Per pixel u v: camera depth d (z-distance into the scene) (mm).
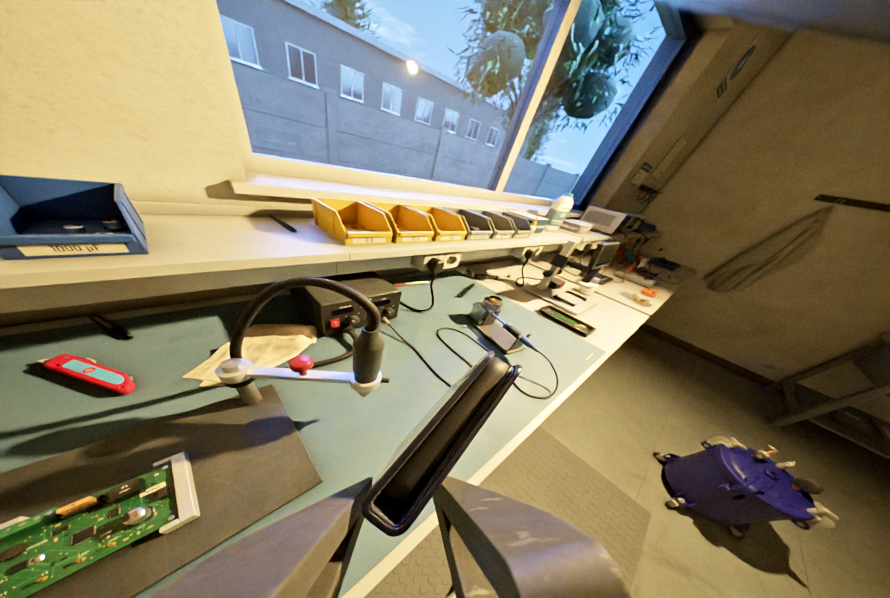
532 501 1055
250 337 526
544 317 897
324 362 506
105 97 359
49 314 482
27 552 230
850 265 1725
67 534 243
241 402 398
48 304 328
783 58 1637
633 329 957
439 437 94
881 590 1028
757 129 1798
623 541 996
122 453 313
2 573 218
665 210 2285
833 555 1109
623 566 927
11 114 329
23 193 328
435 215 755
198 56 381
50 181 334
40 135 350
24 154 353
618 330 924
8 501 260
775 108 1719
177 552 253
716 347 2364
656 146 1578
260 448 348
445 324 731
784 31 1513
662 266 2096
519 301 972
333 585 65
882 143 1510
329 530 61
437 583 797
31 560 226
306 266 508
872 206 1595
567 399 1612
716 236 2119
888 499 1430
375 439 405
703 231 2162
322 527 61
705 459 1110
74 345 443
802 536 1154
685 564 972
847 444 1772
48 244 279
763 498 925
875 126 1507
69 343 444
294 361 329
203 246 384
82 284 334
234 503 294
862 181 1593
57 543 237
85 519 254
